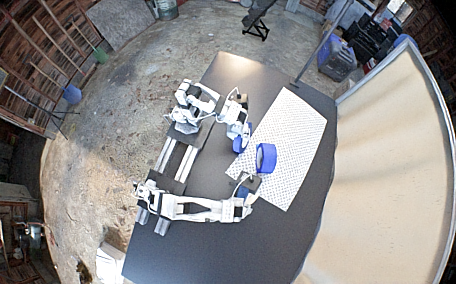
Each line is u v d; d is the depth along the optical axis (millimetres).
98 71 1630
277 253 529
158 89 1543
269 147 509
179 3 1956
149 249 520
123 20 1413
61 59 1024
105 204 1260
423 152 143
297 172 601
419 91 145
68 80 1275
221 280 499
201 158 609
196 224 553
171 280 491
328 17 1570
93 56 1494
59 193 1241
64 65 1126
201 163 605
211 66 711
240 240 542
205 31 1794
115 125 1442
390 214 222
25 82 595
